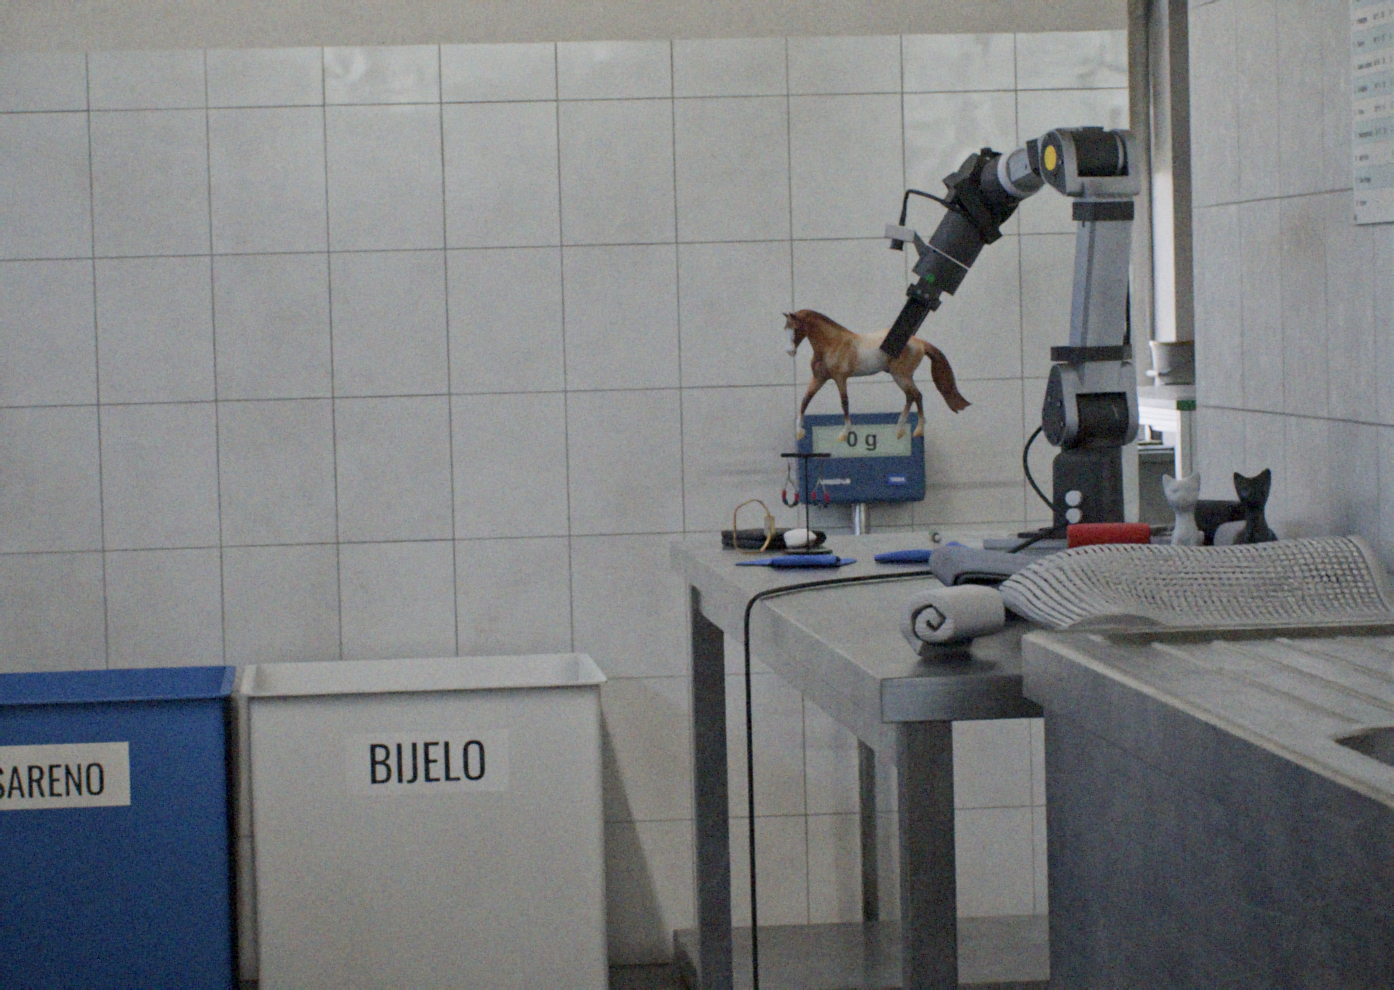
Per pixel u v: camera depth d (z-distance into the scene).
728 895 4.888
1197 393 4.986
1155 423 8.494
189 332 6.712
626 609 6.801
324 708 6.212
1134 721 2.485
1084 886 2.700
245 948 6.767
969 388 6.839
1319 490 4.389
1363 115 4.144
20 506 6.699
